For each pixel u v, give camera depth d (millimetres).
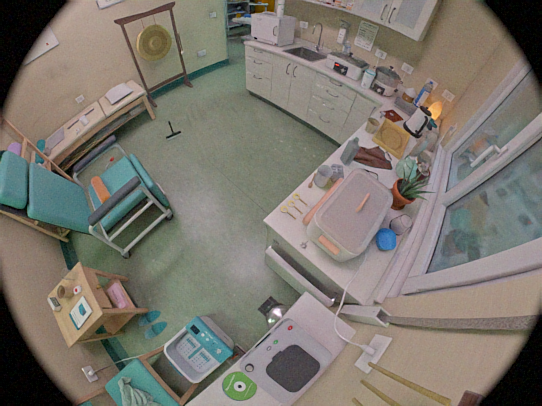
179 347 1118
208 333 1056
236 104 2534
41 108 1233
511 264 209
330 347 547
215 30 2503
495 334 149
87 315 691
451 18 783
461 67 1001
